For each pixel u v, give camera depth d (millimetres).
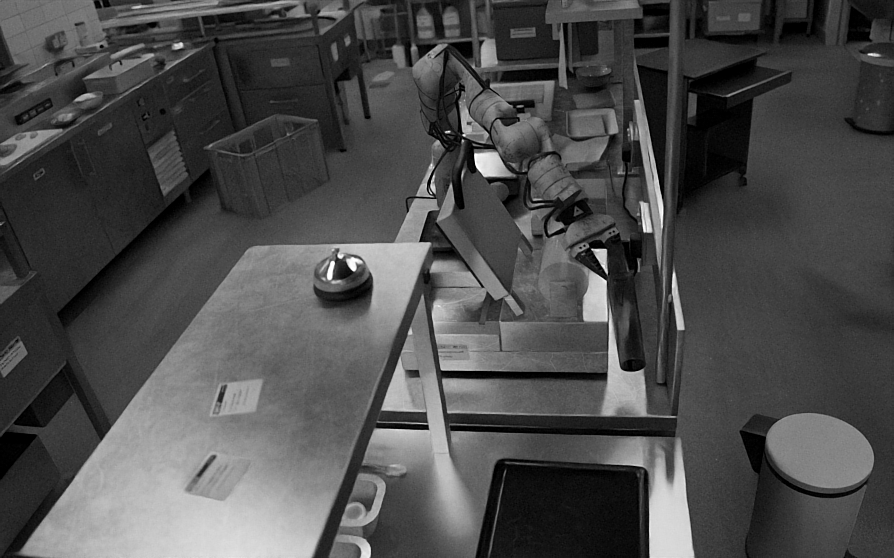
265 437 765
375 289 994
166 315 3415
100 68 3996
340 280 967
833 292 2968
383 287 996
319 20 5015
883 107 4178
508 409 1370
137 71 3893
